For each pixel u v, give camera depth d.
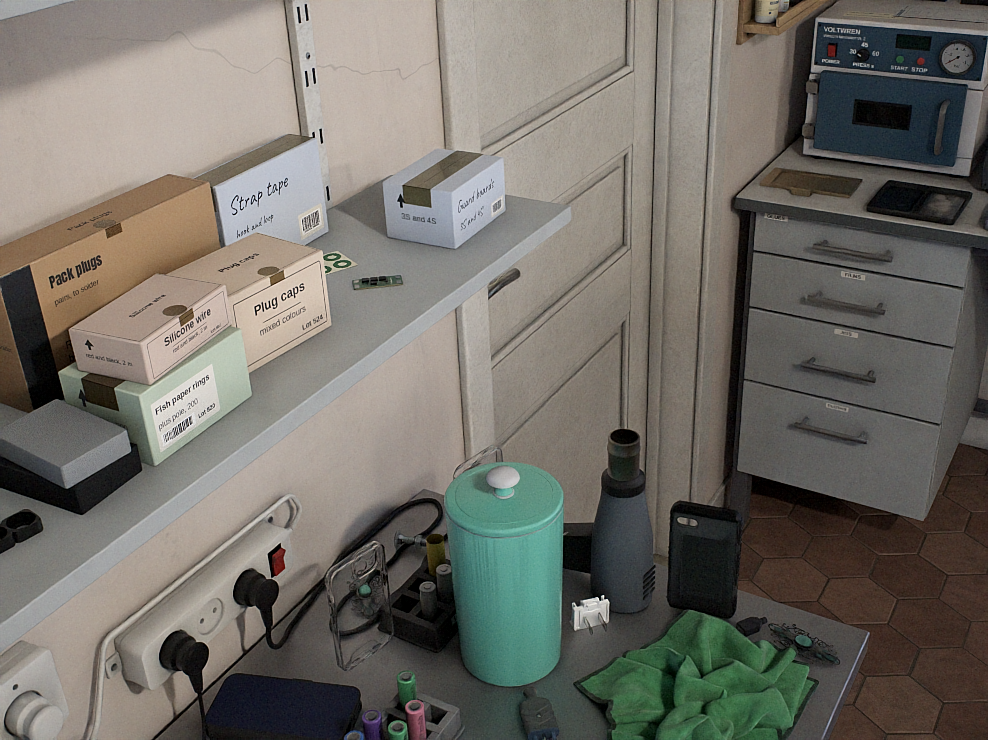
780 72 2.586
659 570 1.403
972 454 3.123
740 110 2.409
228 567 1.224
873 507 2.644
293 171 1.133
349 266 1.124
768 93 2.545
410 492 1.577
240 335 0.887
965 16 2.419
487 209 1.194
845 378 2.536
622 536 1.287
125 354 0.809
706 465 2.702
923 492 2.561
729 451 2.904
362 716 1.127
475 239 1.169
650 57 2.210
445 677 1.262
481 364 1.639
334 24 1.224
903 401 2.489
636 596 1.323
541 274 2.027
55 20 0.926
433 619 1.304
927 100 2.408
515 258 1.155
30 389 0.892
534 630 1.209
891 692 2.390
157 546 1.164
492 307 1.898
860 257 2.355
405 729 1.109
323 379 0.933
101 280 0.928
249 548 1.251
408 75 1.360
